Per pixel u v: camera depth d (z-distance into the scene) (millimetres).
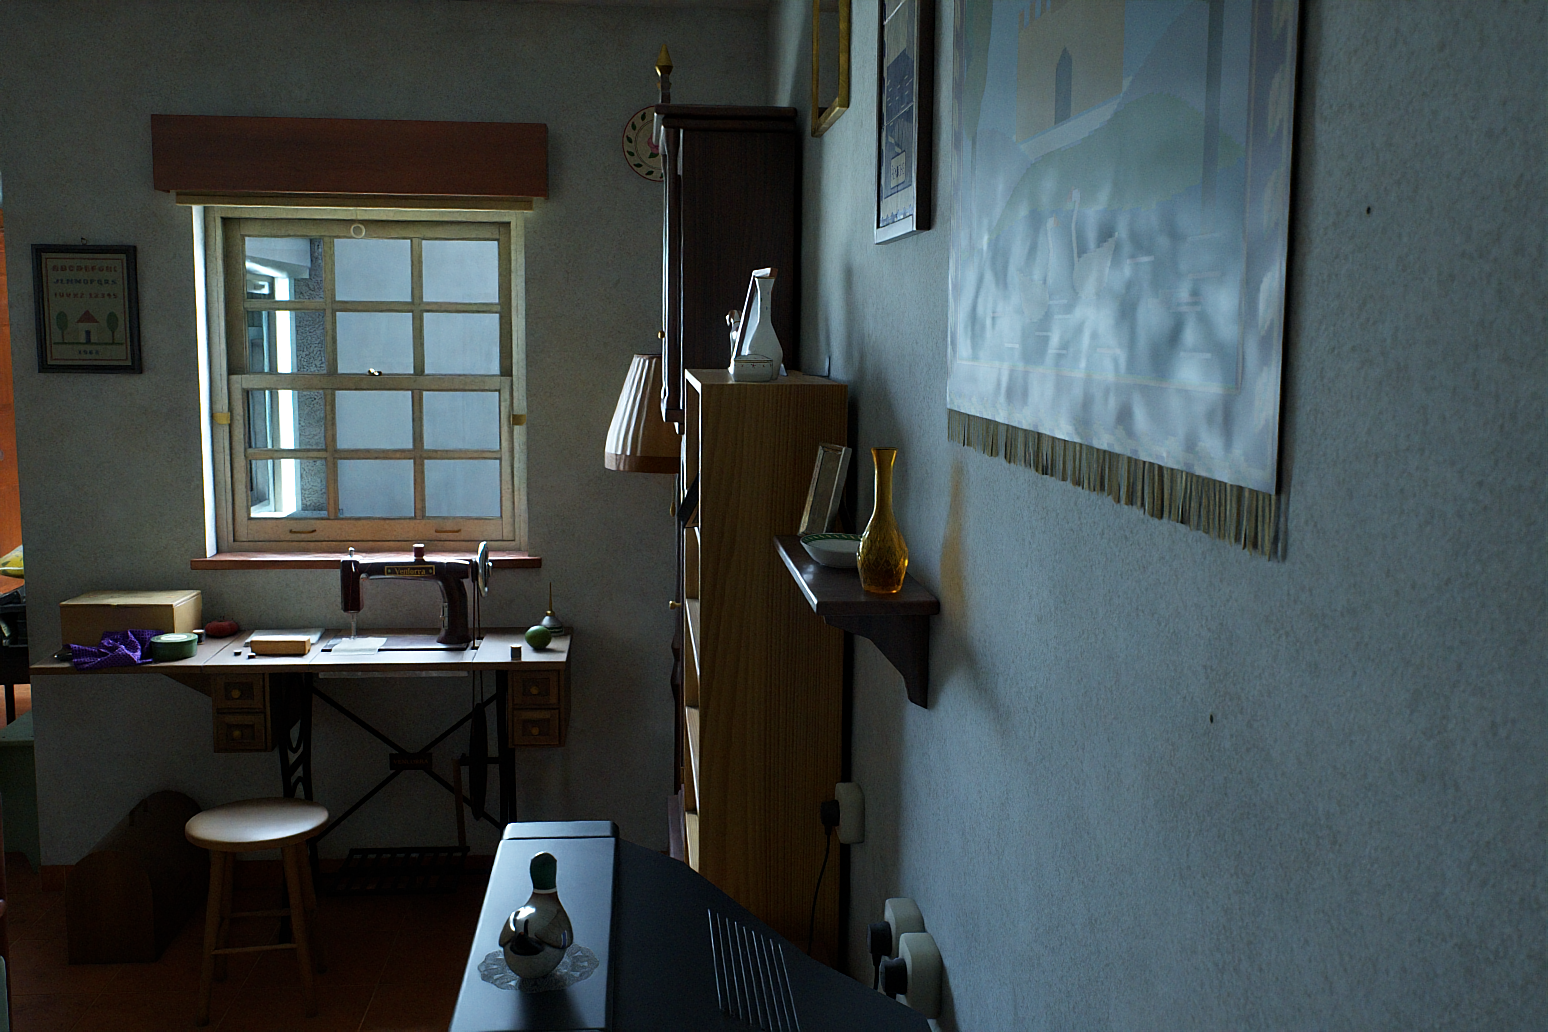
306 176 3916
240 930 3950
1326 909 759
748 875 2453
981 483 1524
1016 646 1384
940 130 1729
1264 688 834
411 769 4152
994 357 1449
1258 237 829
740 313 2977
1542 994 577
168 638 3785
